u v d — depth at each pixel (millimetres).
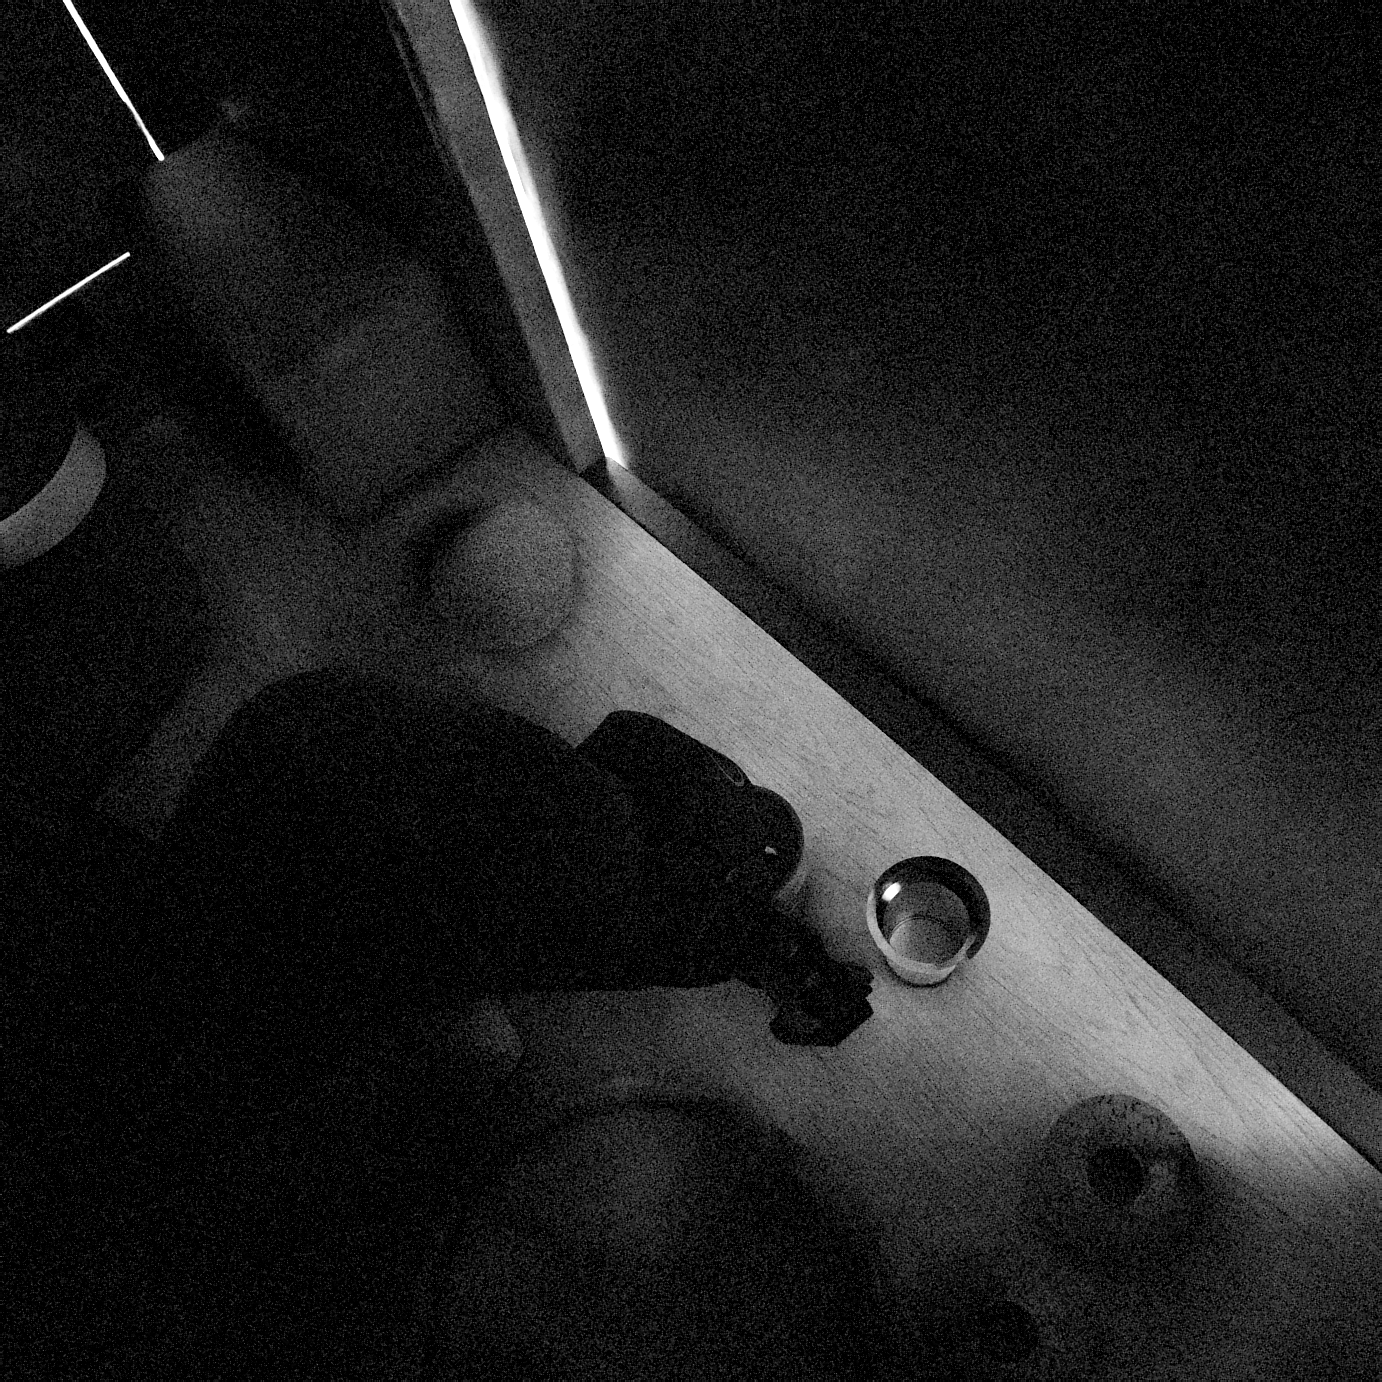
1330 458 327
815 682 804
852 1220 404
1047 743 657
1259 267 302
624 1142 446
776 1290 394
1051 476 474
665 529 940
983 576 590
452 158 709
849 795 739
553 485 1012
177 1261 630
